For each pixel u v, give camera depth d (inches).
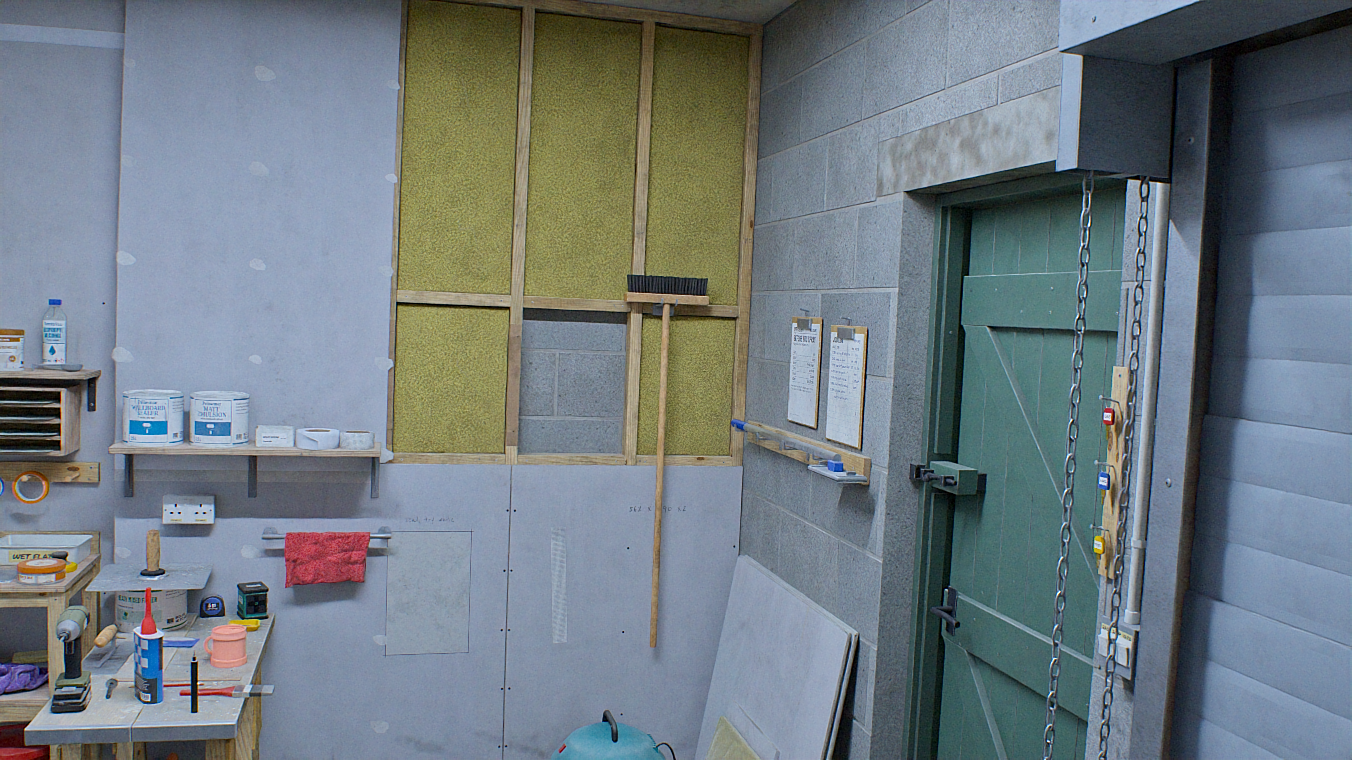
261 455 120.86
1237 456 58.86
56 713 93.48
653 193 140.79
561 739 141.16
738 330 144.42
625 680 142.98
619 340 142.84
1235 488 58.99
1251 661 56.83
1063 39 58.59
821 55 122.91
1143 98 60.55
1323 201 54.37
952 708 103.87
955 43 93.36
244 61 124.92
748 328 144.71
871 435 107.77
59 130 122.76
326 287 129.28
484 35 133.13
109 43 123.50
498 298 135.47
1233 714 57.90
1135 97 60.39
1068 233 88.20
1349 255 52.35
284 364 128.58
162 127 123.00
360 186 129.52
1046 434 90.48
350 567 129.88
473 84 133.26
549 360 140.50
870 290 109.12
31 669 115.24
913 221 103.09
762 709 124.55
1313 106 55.10
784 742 117.11
